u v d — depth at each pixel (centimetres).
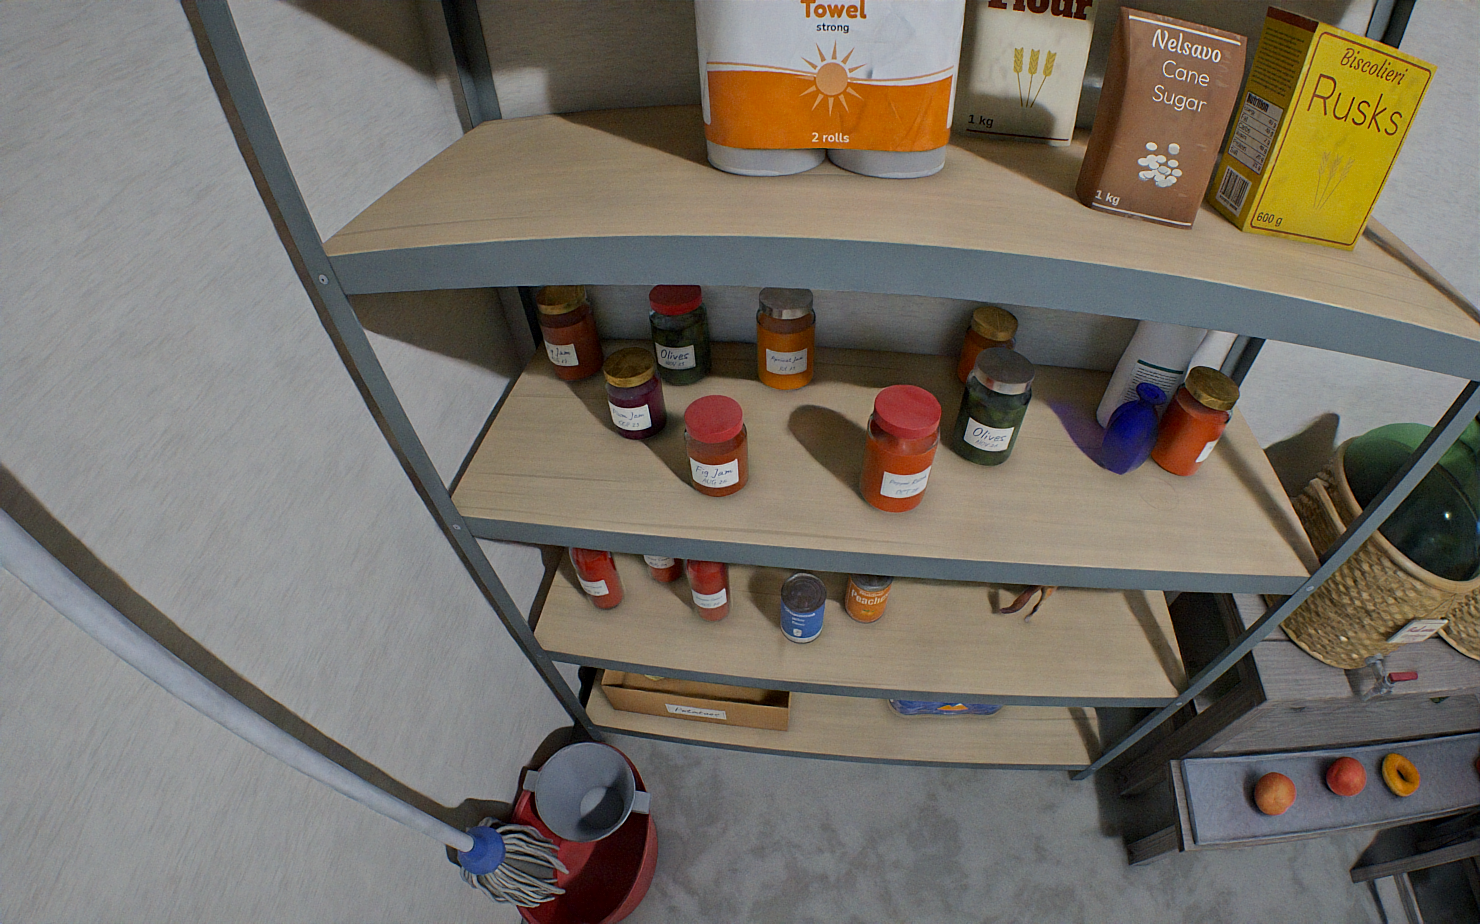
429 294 78.6
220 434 47.2
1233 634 93.1
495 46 67.2
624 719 133.7
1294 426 91.3
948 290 44.5
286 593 56.6
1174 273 39.6
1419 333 36.6
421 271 49.1
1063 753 121.4
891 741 127.3
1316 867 101.8
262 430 52.4
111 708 35.2
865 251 43.3
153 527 40.3
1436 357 37.6
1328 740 97.7
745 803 130.8
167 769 40.1
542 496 78.2
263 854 50.0
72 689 31.9
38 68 23.8
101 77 28.8
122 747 35.8
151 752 38.6
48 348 29.6
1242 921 98.3
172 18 32.9
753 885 118.2
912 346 94.9
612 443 84.2
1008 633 102.4
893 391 67.6
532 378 95.3
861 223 44.3
